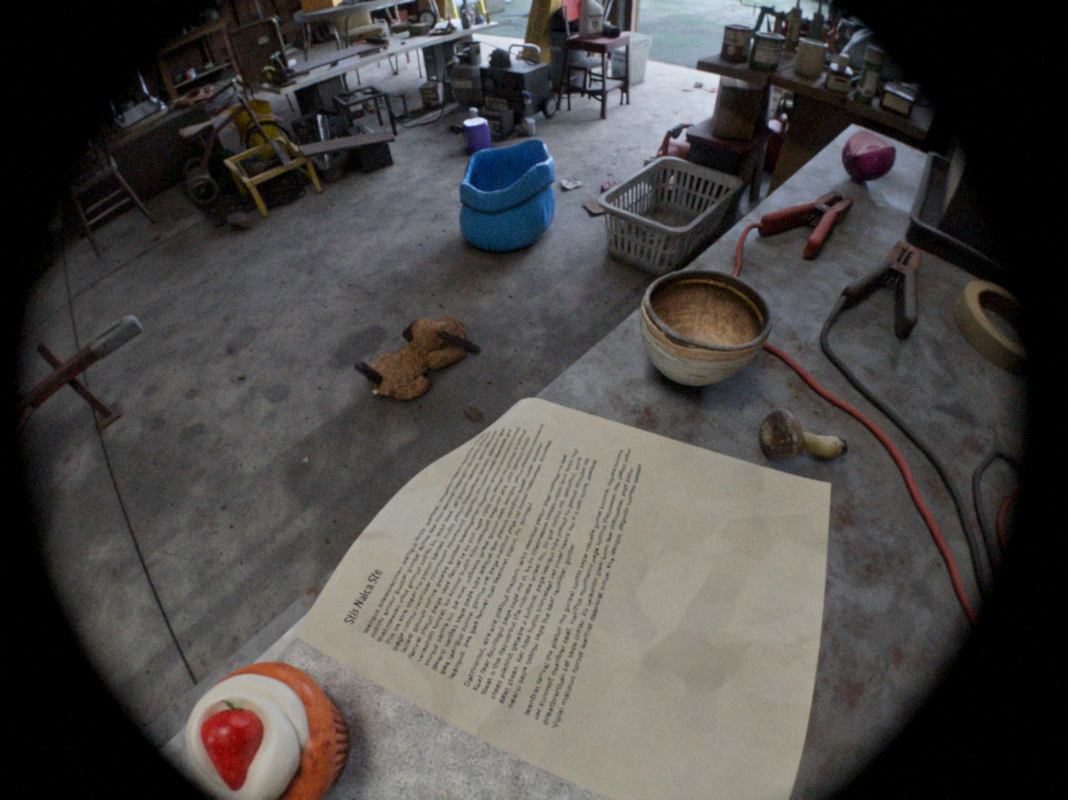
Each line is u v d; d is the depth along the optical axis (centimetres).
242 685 17.4
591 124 293.4
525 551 27.0
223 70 541.5
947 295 39.4
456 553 26.9
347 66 287.0
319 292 192.8
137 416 155.0
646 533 27.2
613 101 322.2
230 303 193.6
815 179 54.4
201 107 277.4
